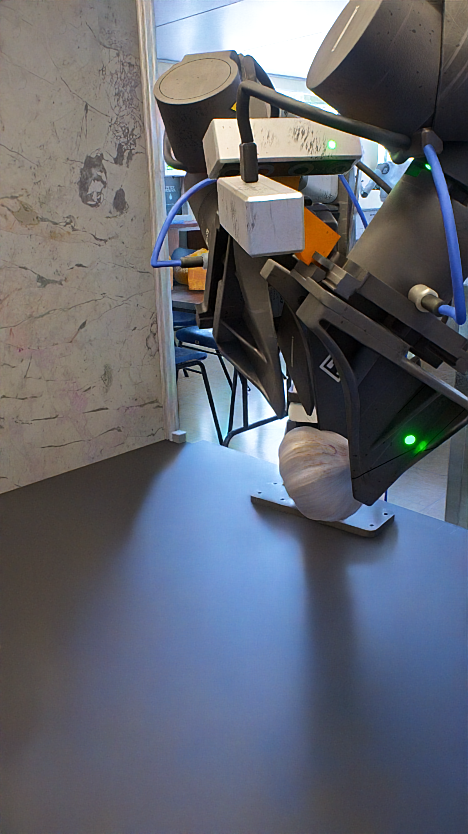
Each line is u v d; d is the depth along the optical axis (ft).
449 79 0.947
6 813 1.638
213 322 1.551
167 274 3.798
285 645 2.210
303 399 1.460
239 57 1.533
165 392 4.015
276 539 2.886
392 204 1.097
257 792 1.672
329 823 1.584
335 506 1.240
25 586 2.597
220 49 19.709
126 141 3.520
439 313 1.011
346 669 2.091
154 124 3.541
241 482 3.465
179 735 1.857
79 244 3.452
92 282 3.549
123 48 3.401
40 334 3.403
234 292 1.459
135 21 3.417
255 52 20.291
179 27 16.960
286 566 2.676
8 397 3.352
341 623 2.313
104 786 1.704
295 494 1.258
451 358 1.129
